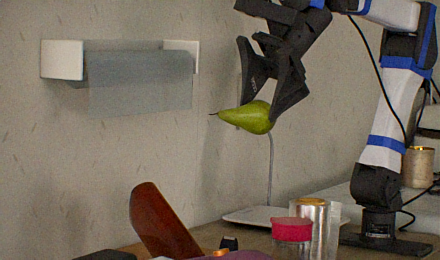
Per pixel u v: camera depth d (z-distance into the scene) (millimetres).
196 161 1857
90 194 1570
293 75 1494
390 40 1747
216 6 1868
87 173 1558
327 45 2354
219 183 1944
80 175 1542
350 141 2545
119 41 1590
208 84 1869
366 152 1717
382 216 1708
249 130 1517
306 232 1338
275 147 2153
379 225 1710
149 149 1710
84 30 1515
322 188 2409
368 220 1719
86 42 1513
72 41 1393
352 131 2551
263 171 2112
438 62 3174
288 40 1498
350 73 2501
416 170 2259
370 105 2651
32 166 1436
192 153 1841
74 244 1544
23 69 1398
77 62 1391
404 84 1706
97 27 1544
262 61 1540
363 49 2566
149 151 1711
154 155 1726
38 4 1413
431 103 2976
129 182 1665
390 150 1697
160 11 1699
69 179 1518
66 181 1512
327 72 2369
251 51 1518
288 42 1469
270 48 1484
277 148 2162
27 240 1441
